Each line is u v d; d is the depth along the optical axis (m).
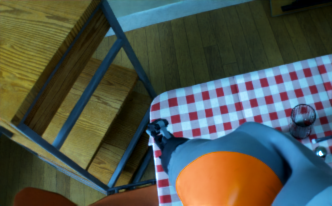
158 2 2.140
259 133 0.443
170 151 0.582
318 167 0.330
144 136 1.827
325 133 0.941
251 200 0.383
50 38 1.009
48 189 1.881
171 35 2.196
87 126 1.444
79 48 1.119
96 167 1.591
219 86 1.080
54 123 1.493
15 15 1.112
